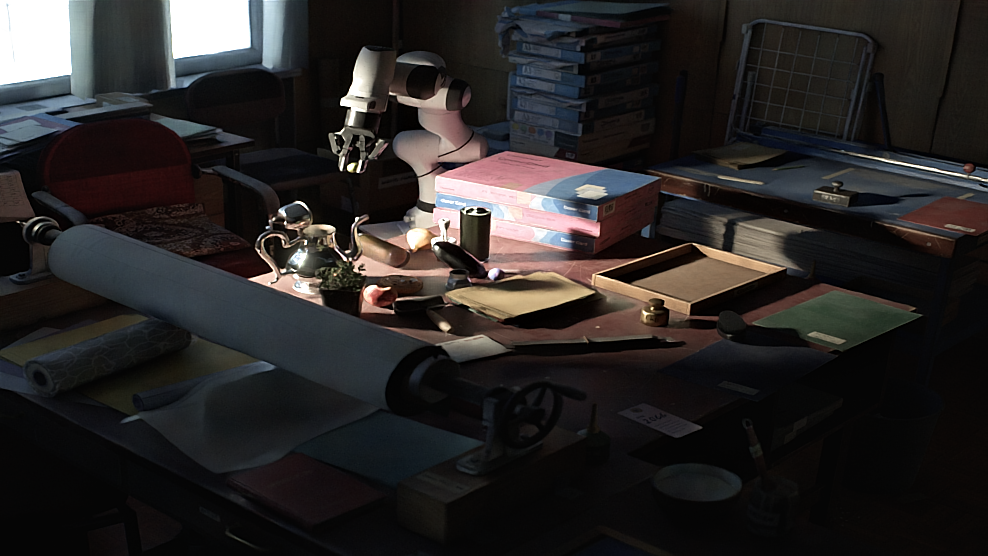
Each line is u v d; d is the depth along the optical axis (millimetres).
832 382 3350
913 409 3757
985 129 4508
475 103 5906
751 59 4977
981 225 3815
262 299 2472
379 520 2208
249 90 5162
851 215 3876
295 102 5811
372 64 3192
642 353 2908
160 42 5046
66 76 5153
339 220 5573
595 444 2378
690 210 4643
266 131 5967
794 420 3058
